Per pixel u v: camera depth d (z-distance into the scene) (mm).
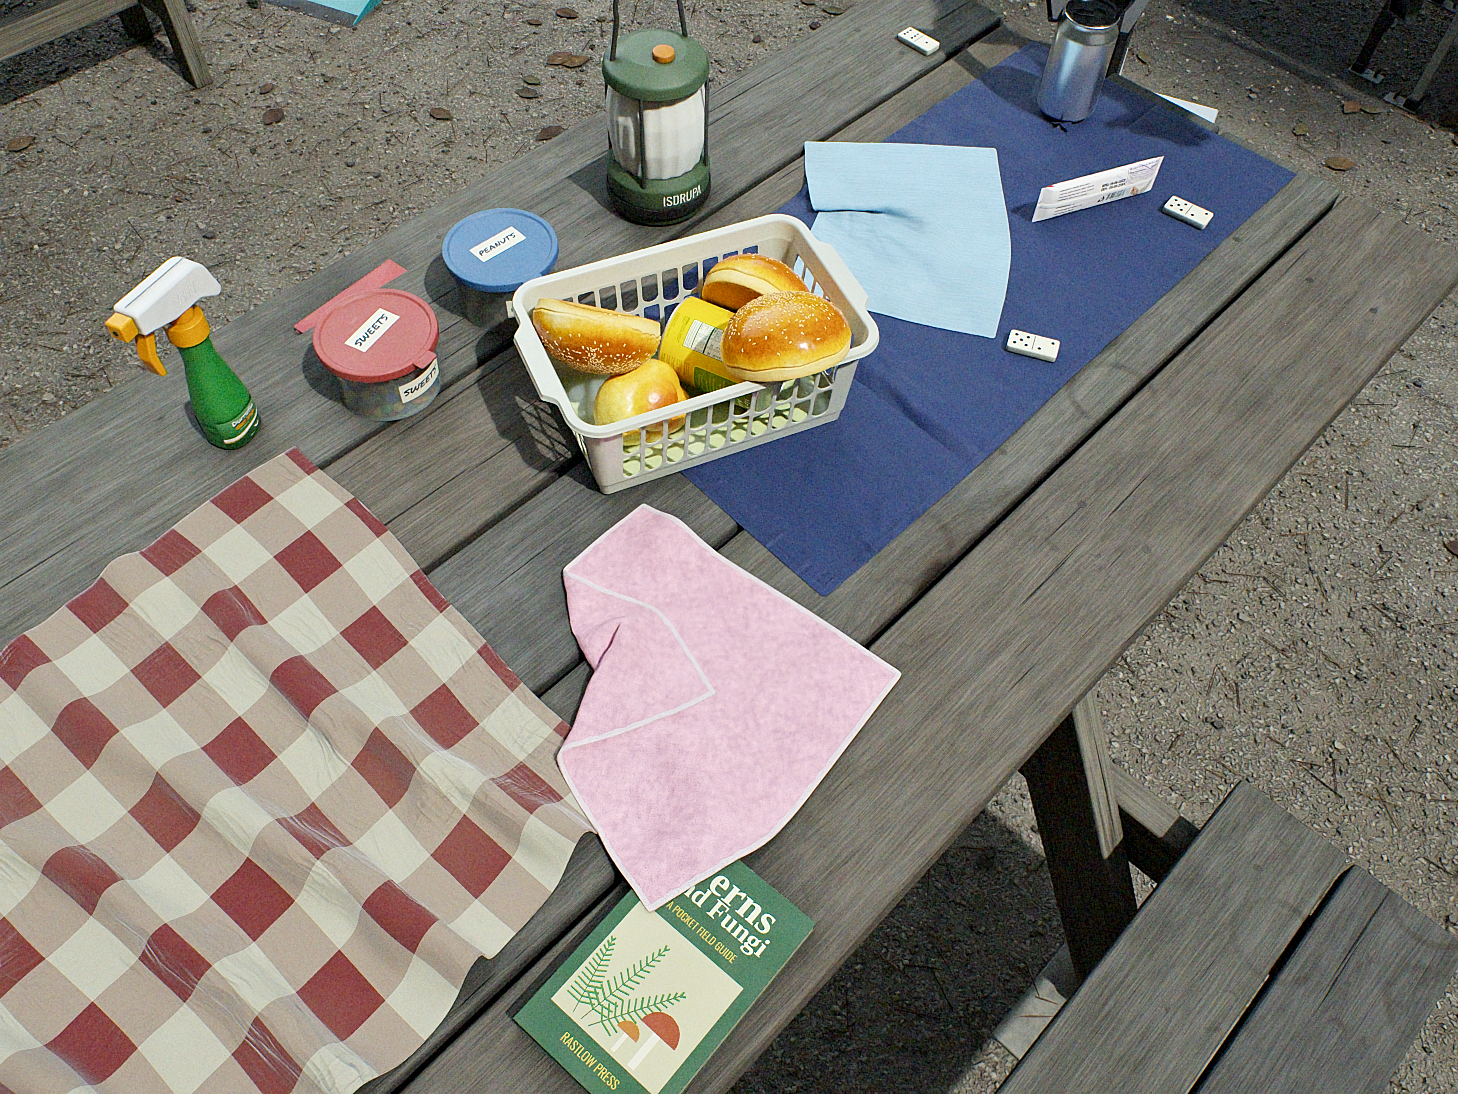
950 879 1632
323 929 828
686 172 1218
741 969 804
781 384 1112
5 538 1008
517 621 974
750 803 887
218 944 809
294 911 834
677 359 1073
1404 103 2659
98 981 804
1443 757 1756
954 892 1622
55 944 817
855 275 1216
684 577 999
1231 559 1946
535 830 854
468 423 1093
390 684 937
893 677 951
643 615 968
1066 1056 1088
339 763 897
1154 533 1042
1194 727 1774
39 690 915
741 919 823
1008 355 1158
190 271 941
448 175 2450
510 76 2648
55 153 2458
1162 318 1194
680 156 1189
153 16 2744
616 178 1223
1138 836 1280
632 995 792
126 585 974
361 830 869
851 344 1148
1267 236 1269
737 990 796
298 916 832
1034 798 1312
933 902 1614
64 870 829
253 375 1120
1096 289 1215
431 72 2649
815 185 1281
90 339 2163
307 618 970
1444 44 2536
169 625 963
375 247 1678
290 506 1033
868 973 1558
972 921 1600
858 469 1073
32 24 2397
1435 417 2140
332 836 860
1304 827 1220
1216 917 1165
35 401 2076
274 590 984
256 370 1123
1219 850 1204
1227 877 1188
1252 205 1297
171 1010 795
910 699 943
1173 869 1192
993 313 1184
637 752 905
